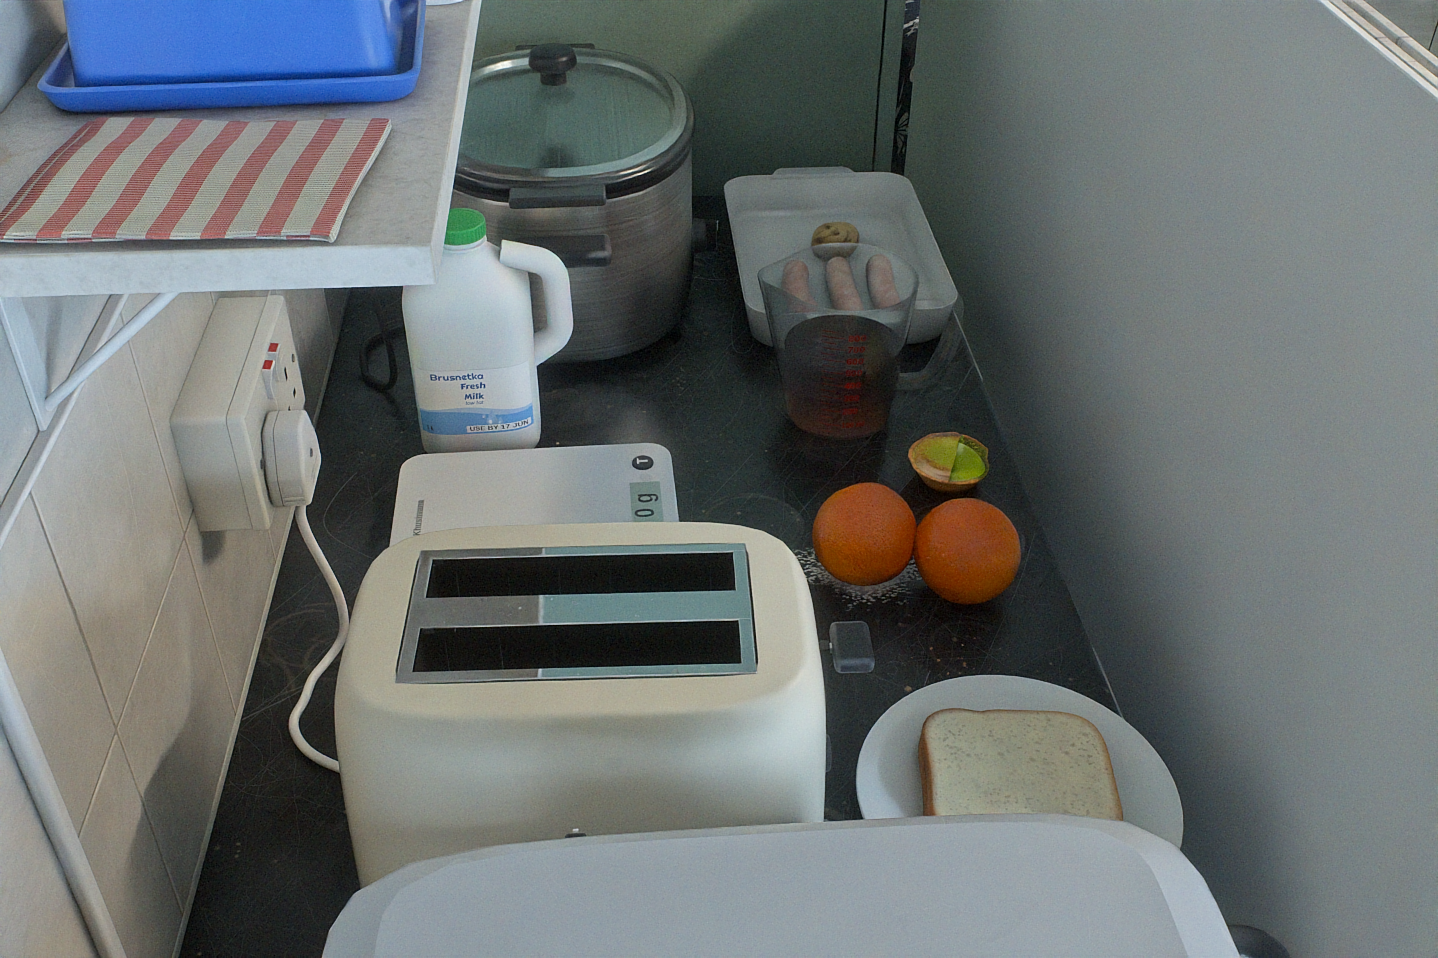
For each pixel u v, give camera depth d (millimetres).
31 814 638
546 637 756
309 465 885
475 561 795
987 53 1521
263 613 1023
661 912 459
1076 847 480
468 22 732
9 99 647
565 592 812
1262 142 881
